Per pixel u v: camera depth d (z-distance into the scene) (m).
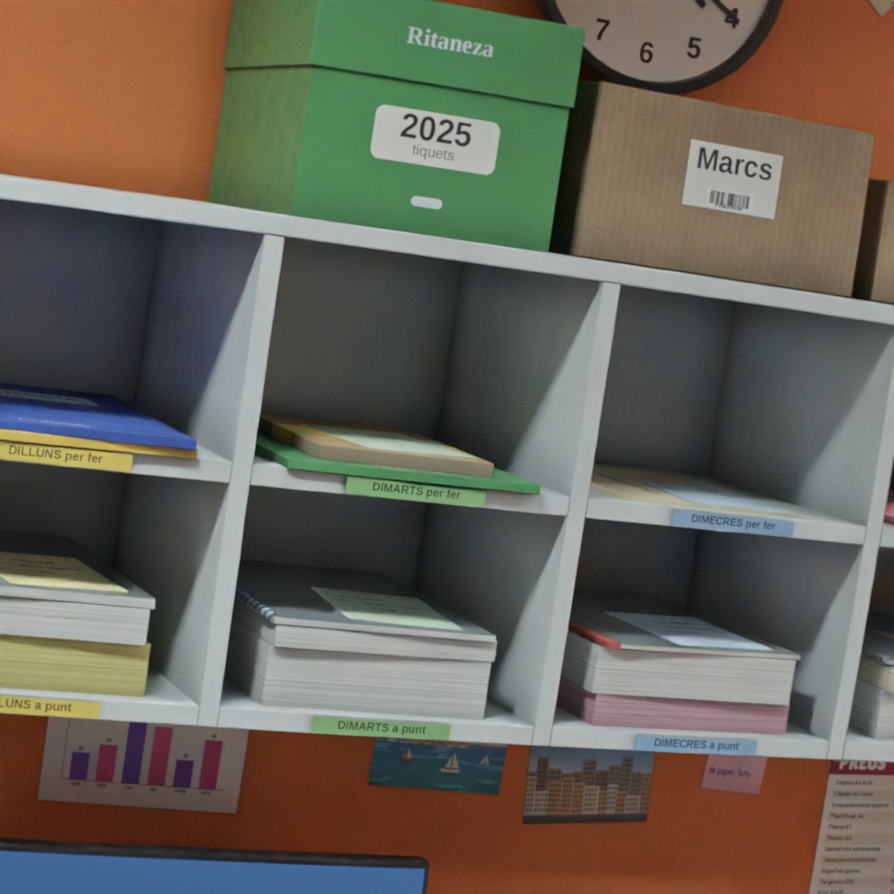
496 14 2.067
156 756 2.392
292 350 2.361
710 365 2.539
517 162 2.096
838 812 2.713
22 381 2.263
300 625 2.072
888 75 2.598
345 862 2.270
